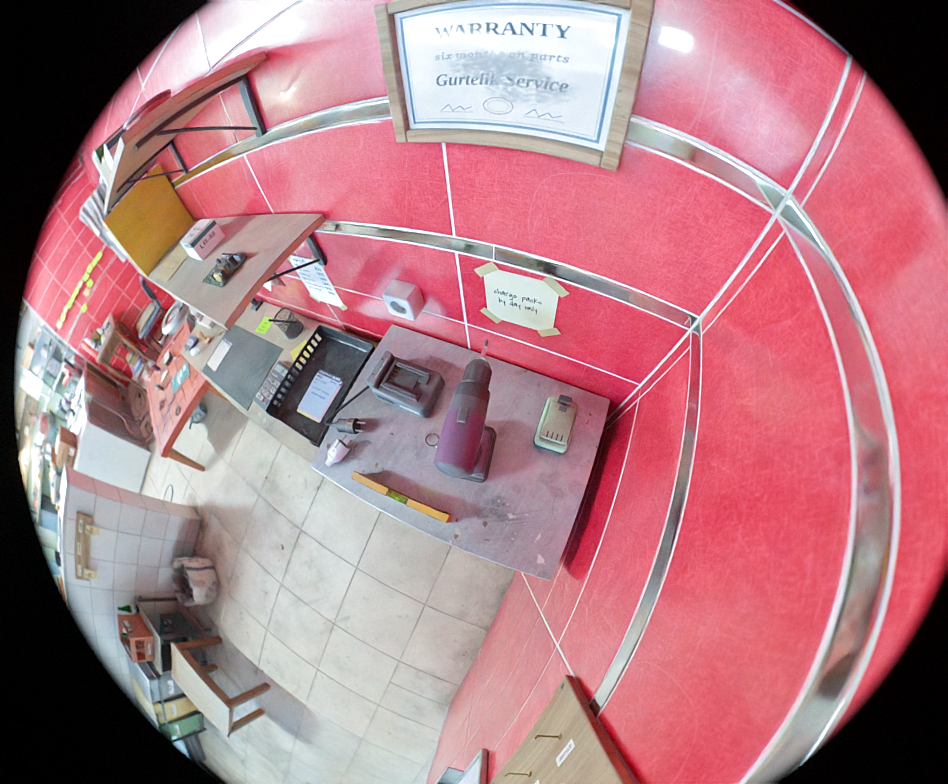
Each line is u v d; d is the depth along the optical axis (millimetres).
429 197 367
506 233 387
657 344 458
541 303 491
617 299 416
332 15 98
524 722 263
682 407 354
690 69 110
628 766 72
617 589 308
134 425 1343
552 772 110
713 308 329
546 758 138
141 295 1582
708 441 261
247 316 986
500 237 398
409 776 562
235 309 349
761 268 218
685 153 191
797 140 102
